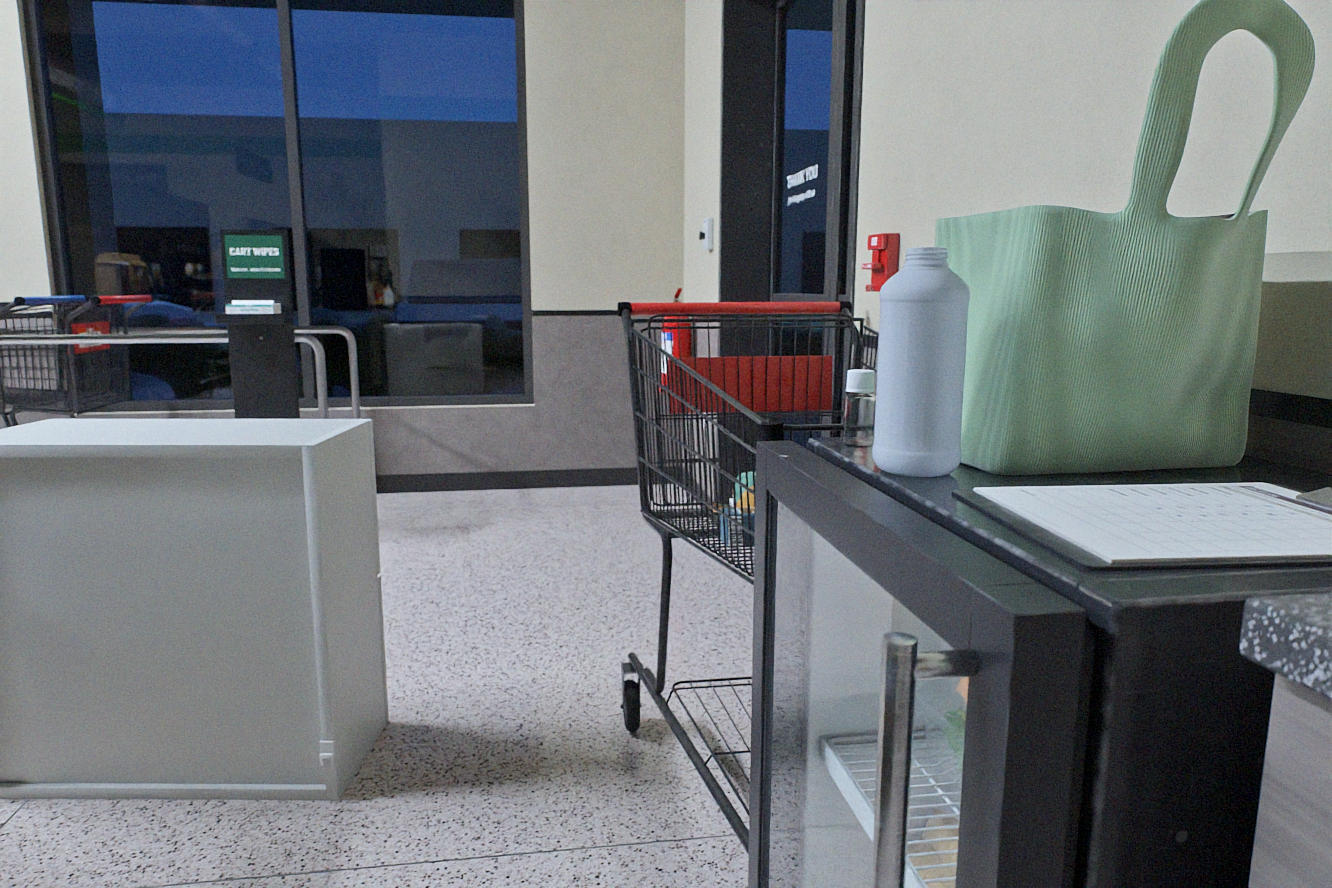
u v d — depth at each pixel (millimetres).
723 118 3654
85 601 1816
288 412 3729
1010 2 1508
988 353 904
